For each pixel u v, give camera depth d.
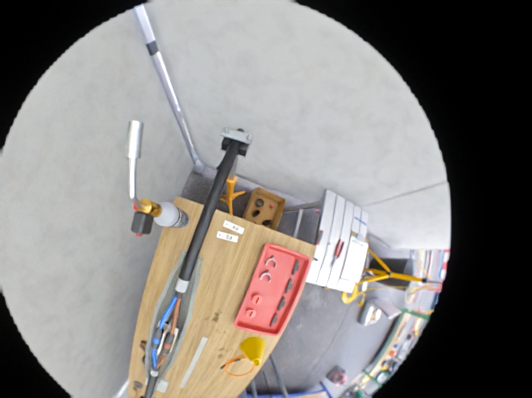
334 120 0.346
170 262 0.455
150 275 0.451
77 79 0.126
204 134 0.785
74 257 0.331
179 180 1.027
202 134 0.790
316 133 0.451
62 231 0.272
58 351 0.175
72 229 0.310
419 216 0.366
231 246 0.456
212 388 0.379
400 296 0.970
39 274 0.186
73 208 0.298
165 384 0.375
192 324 0.426
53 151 0.177
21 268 0.122
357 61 0.107
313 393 0.715
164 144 0.658
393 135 0.217
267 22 0.123
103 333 0.512
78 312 0.345
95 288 0.455
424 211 0.304
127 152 0.158
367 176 0.483
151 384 0.244
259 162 0.883
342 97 0.248
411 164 0.228
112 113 0.299
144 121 0.449
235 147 0.323
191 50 0.264
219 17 0.132
